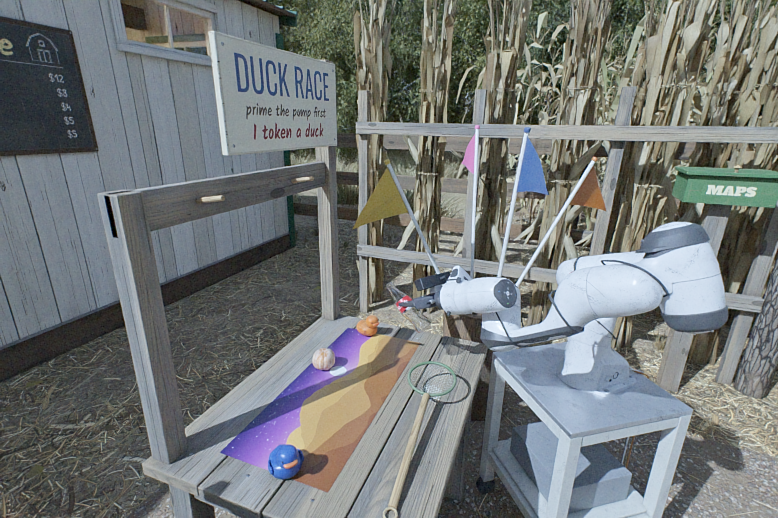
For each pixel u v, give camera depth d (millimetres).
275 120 1025
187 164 3036
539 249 1856
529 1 2248
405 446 941
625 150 2806
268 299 3163
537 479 1304
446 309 1055
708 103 2590
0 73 1977
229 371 2260
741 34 2426
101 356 2388
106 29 2403
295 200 6607
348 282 3521
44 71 2134
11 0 2001
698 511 1505
